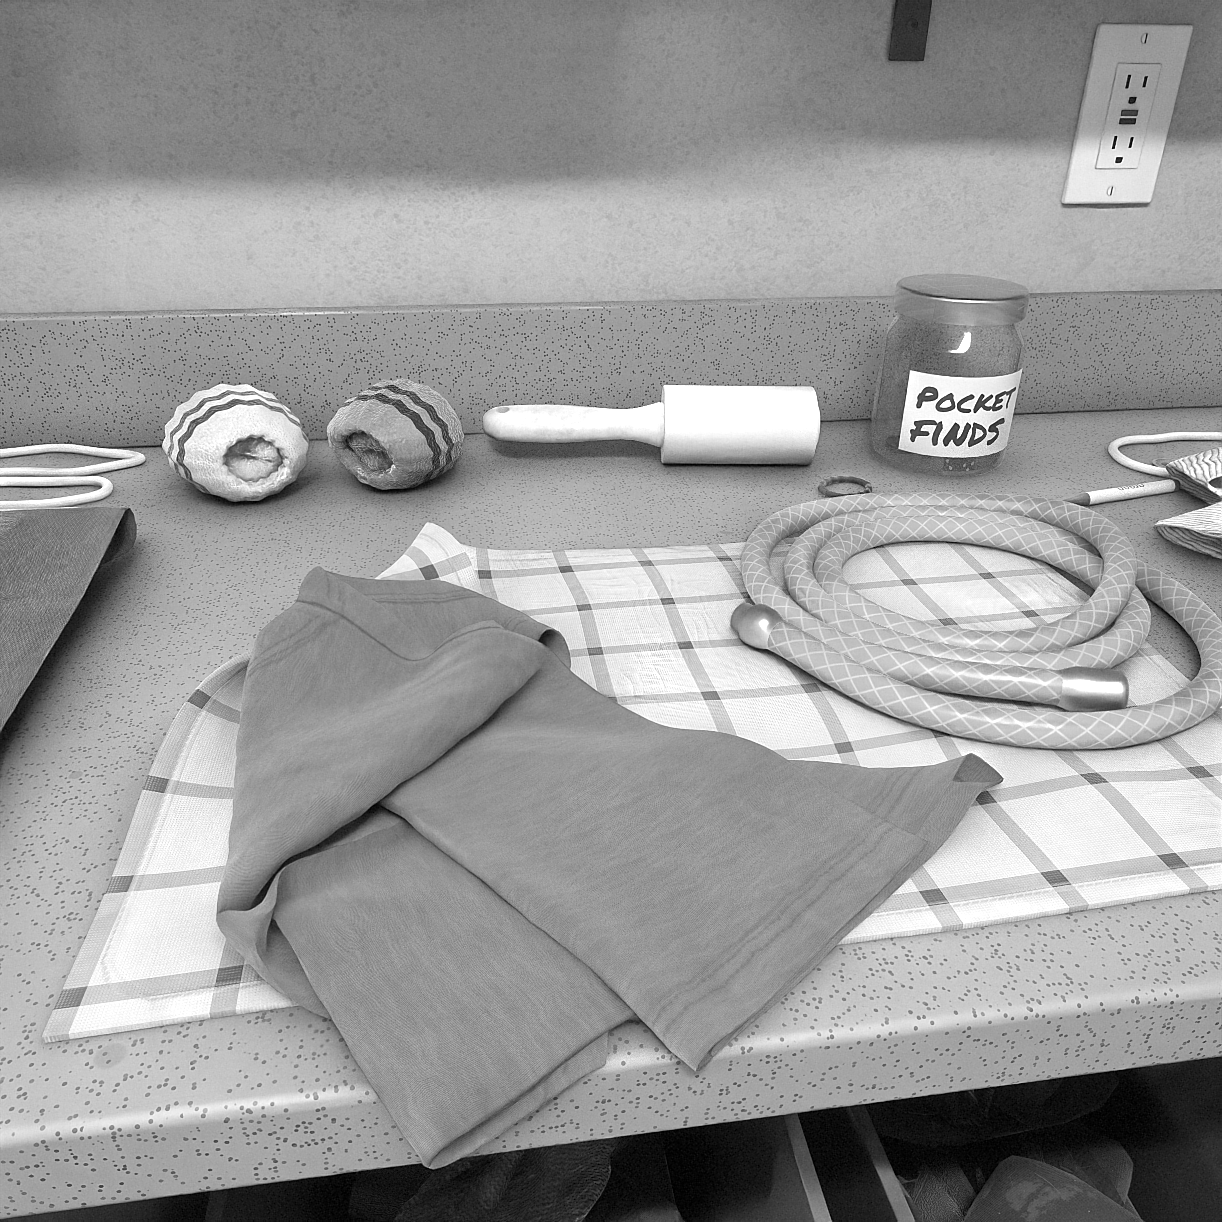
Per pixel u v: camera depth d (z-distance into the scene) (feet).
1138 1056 1.080
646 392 2.505
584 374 2.461
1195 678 1.476
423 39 2.137
